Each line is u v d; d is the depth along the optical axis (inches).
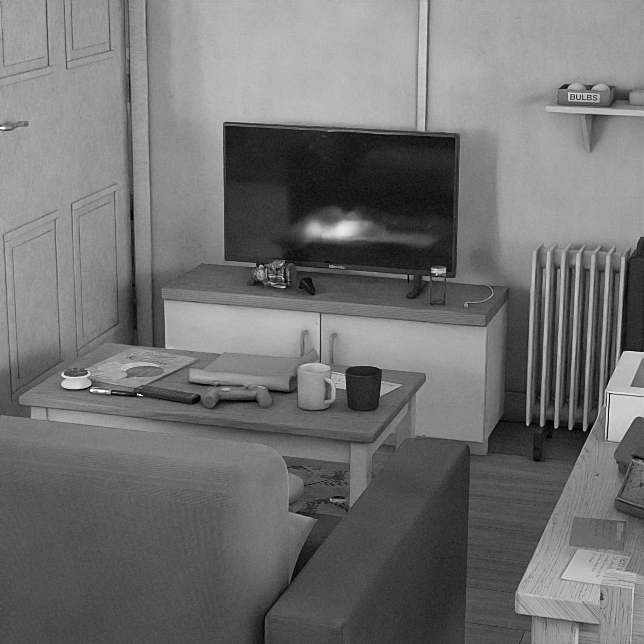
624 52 184.77
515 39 188.13
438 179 185.85
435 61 191.63
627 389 103.68
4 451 97.59
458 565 121.28
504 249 194.86
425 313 182.59
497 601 149.77
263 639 96.13
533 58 188.06
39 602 98.57
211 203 204.89
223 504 93.06
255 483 93.68
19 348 179.35
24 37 174.81
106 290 202.32
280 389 156.01
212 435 151.19
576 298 181.55
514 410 199.04
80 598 97.60
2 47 170.32
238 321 190.79
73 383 156.70
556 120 189.06
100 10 194.04
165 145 204.79
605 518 91.86
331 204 190.53
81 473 95.71
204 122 202.41
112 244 203.09
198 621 95.50
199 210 205.63
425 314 182.62
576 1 184.95
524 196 192.49
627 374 106.83
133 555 95.71
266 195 192.71
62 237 188.66
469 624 145.11
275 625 94.05
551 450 189.52
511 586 152.96
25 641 99.62
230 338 191.67
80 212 193.14
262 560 94.73
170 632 96.28
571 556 86.67
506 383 199.06
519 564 157.89
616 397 103.27
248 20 197.33
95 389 155.55
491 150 192.29
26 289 179.96
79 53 189.44
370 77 194.51
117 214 203.79
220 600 94.68
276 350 190.26
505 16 187.81
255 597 94.91
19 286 178.19
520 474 181.82
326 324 187.51
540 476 181.24
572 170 189.97
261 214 193.51
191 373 158.55
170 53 201.46
